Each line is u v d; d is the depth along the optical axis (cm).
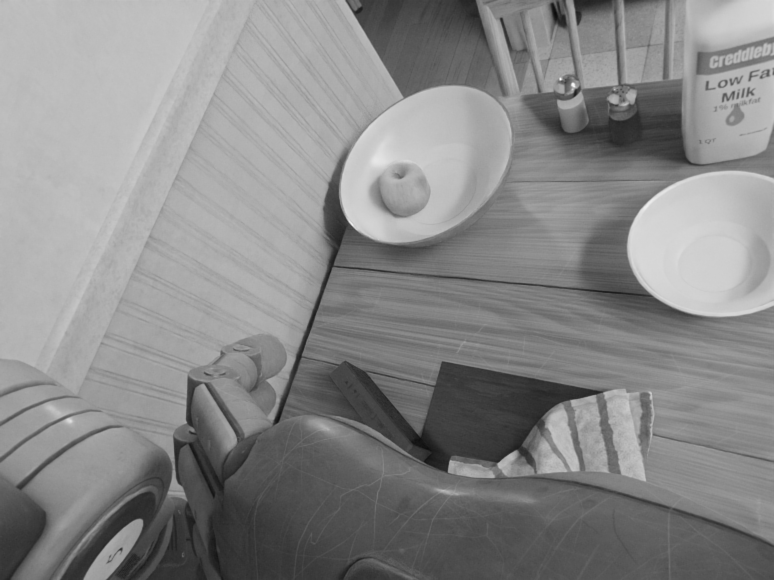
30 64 47.5
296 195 79.8
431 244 69.6
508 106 79.9
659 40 157.6
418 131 81.6
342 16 83.6
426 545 7.0
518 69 179.4
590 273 64.3
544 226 69.6
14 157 47.4
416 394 69.4
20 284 49.2
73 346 53.1
